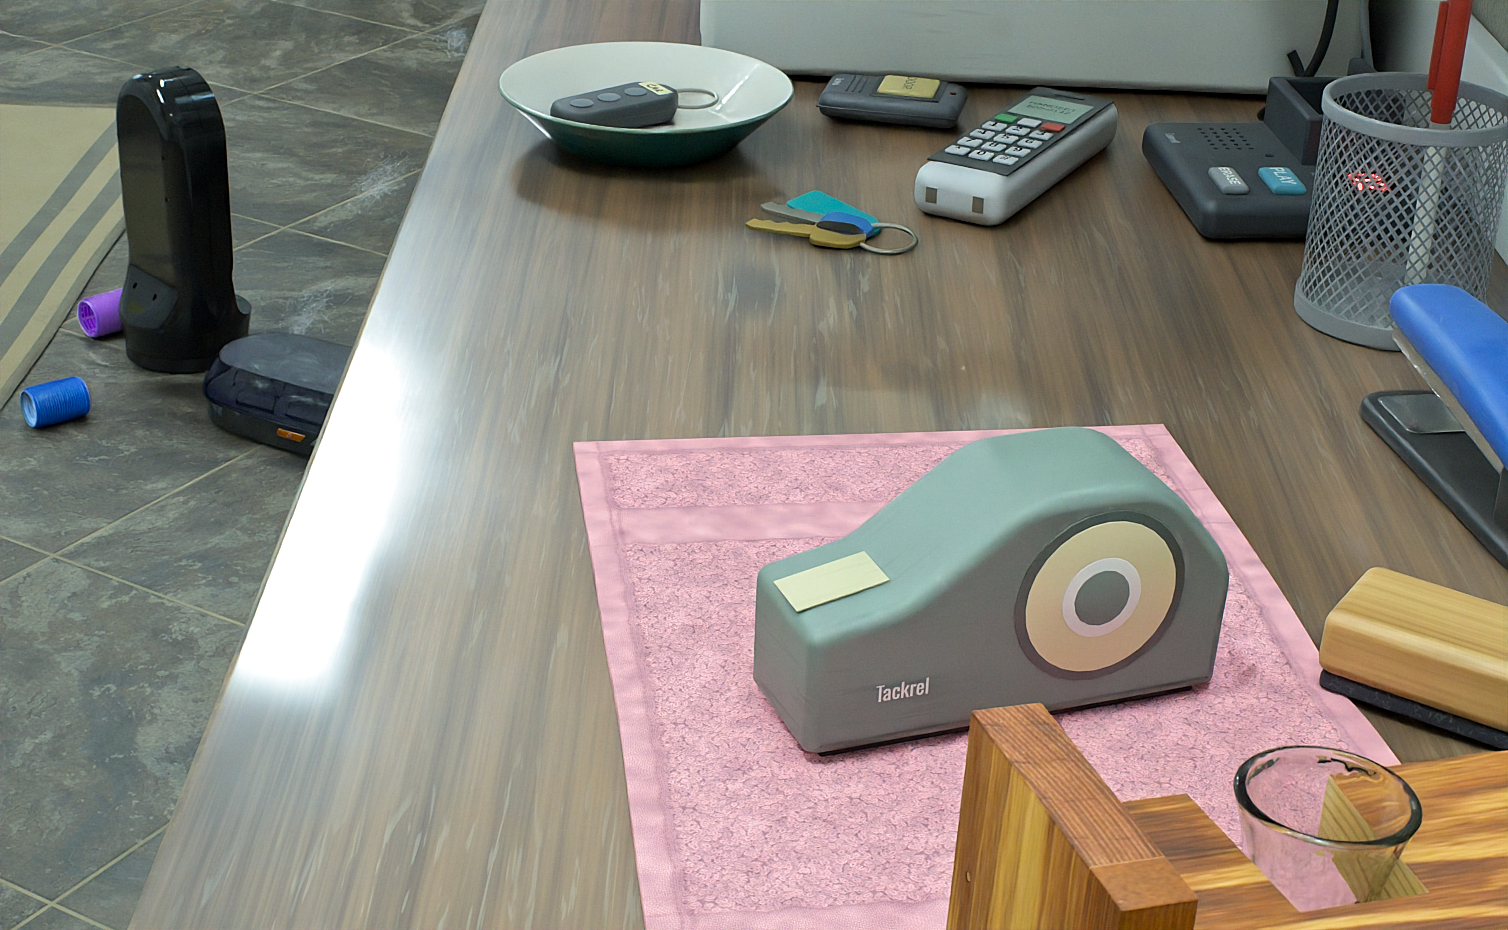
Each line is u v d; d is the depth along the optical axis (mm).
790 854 699
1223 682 793
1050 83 1360
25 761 2105
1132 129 1312
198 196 2745
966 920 489
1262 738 763
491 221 1154
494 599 832
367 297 3055
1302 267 1084
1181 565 757
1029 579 737
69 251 3147
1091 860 435
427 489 904
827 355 1027
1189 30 1344
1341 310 1057
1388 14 1374
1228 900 472
